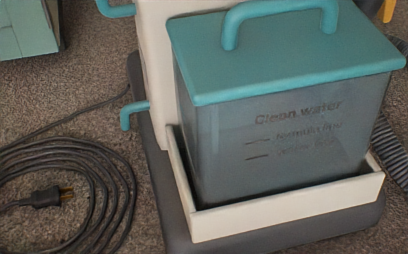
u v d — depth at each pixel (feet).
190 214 1.461
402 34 2.819
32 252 1.796
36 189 2.036
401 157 1.912
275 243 1.679
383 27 2.875
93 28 2.925
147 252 1.809
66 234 1.873
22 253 1.794
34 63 2.679
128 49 2.759
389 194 1.983
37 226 1.902
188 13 1.466
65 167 2.101
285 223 1.631
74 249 1.824
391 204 1.947
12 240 1.857
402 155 1.918
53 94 2.483
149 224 1.899
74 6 3.116
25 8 2.255
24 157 2.143
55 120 2.341
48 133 2.277
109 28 2.921
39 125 2.318
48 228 1.894
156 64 1.567
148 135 1.930
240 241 1.616
